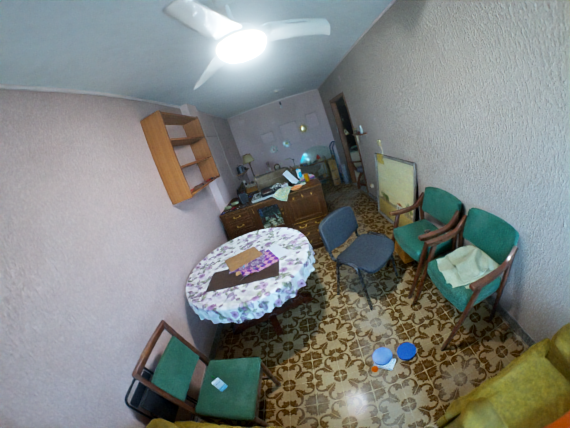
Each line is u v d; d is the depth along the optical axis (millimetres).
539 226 621
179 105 2578
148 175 1698
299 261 1534
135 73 1201
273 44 1731
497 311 1017
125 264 1174
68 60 577
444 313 1319
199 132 2677
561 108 328
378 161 2956
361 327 1586
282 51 1985
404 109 1836
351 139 7979
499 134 800
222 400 889
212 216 2874
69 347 540
